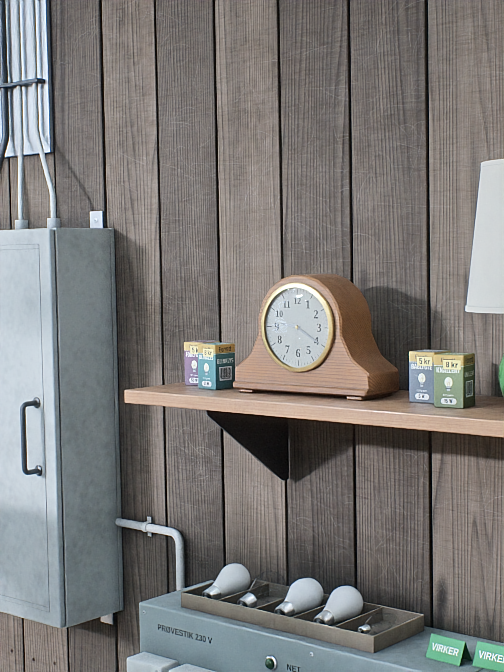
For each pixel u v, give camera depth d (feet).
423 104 6.231
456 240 6.152
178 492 7.555
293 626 6.245
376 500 6.572
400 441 6.447
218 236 7.227
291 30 6.761
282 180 6.868
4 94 8.276
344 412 5.693
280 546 7.039
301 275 6.158
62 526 7.533
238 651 6.404
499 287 5.175
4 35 8.255
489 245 5.234
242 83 7.017
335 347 6.044
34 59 8.058
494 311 5.183
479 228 5.318
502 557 6.089
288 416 5.915
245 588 6.860
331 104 6.612
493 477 6.095
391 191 6.390
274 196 6.912
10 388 7.703
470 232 6.097
